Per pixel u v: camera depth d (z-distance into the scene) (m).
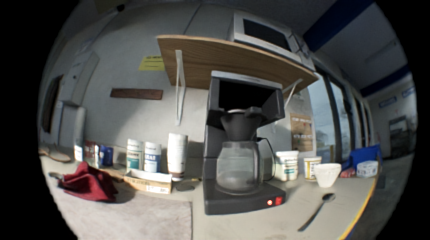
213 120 0.351
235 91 0.329
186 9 0.858
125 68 0.578
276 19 1.161
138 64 0.611
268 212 0.203
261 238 0.115
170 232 0.113
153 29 0.703
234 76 0.279
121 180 0.242
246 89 0.315
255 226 0.154
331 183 0.256
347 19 0.446
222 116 0.315
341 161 1.047
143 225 0.106
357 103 1.869
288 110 0.817
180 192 0.307
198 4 0.929
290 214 0.175
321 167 0.347
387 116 1.408
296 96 0.844
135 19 0.683
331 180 0.254
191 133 0.612
